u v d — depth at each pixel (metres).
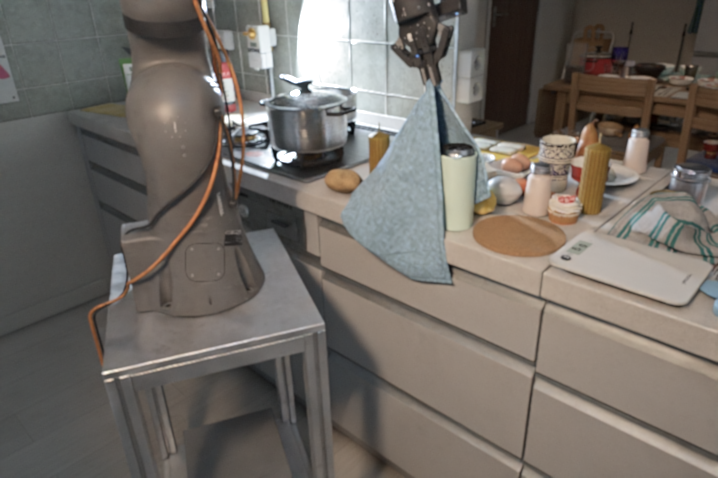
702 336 0.800
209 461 1.371
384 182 1.105
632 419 0.948
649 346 0.892
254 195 1.530
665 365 0.875
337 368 1.538
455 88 1.649
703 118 2.700
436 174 1.063
